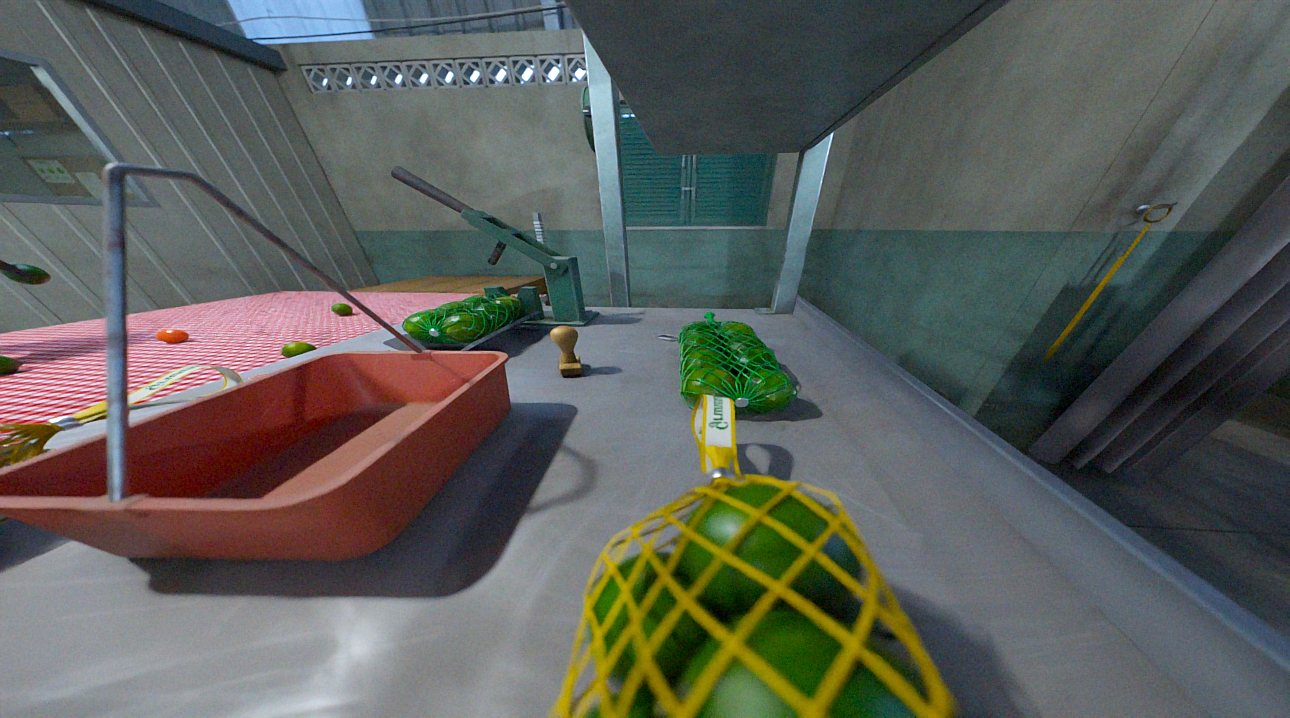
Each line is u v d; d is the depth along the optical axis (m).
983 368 1.330
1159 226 0.943
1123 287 1.042
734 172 2.919
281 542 0.175
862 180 2.449
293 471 0.261
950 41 0.244
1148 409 1.139
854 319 2.455
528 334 0.609
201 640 0.157
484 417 0.294
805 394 0.386
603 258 3.339
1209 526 1.113
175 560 0.195
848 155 2.713
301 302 1.409
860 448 0.292
